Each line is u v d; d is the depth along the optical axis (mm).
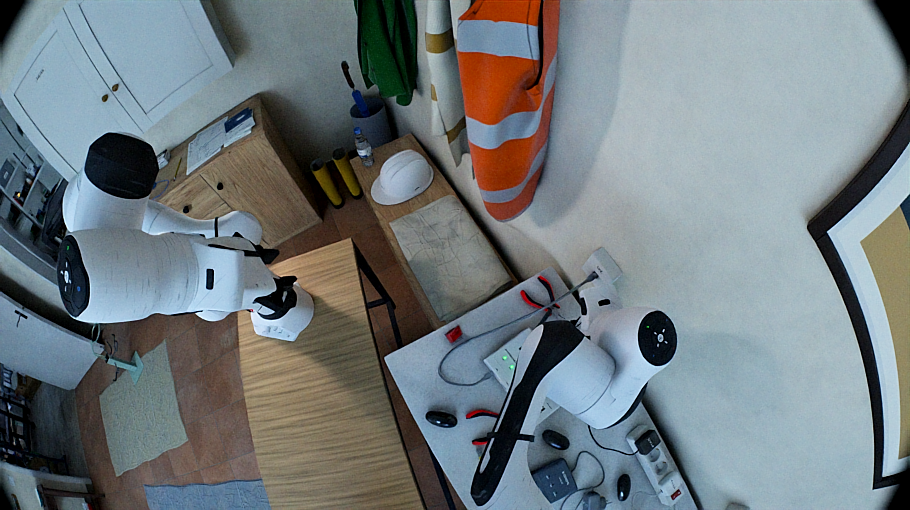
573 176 587
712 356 400
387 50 867
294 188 1478
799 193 178
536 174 638
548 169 656
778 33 110
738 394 349
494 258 1095
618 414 327
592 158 507
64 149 529
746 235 275
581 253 694
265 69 1190
